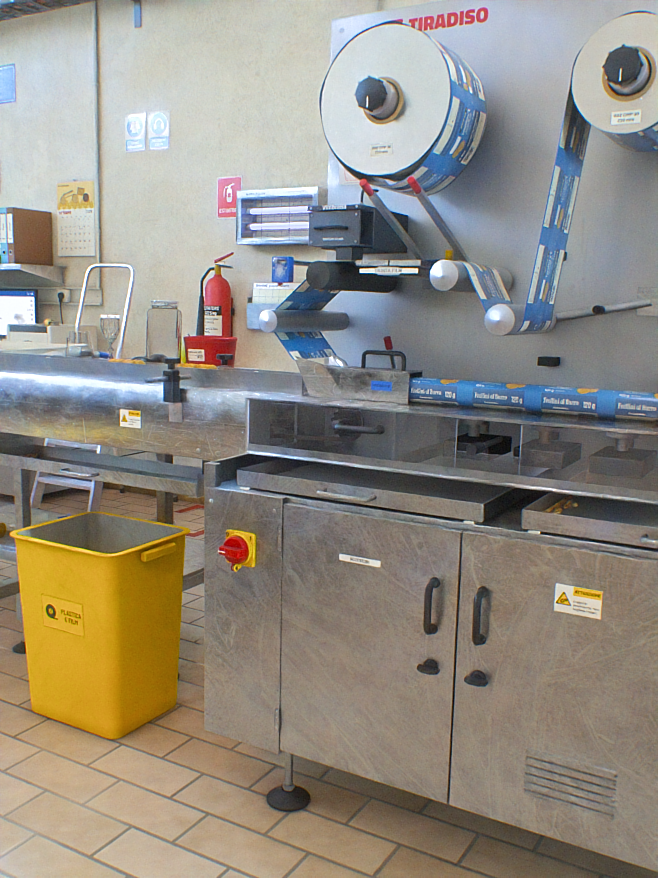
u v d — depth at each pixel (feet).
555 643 4.933
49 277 16.599
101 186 16.115
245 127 14.369
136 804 6.326
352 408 5.970
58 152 16.555
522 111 6.262
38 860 5.663
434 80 5.541
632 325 6.065
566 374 6.340
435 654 5.330
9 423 8.047
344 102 5.878
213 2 14.380
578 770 4.954
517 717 5.107
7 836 5.908
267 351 14.705
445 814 6.286
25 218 16.256
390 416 7.109
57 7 15.892
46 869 5.575
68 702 7.424
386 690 5.540
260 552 5.910
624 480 6.172
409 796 6.509
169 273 15.560
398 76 5.659
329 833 6.030
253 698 6.101
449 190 6.614
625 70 4.760
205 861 5.695
